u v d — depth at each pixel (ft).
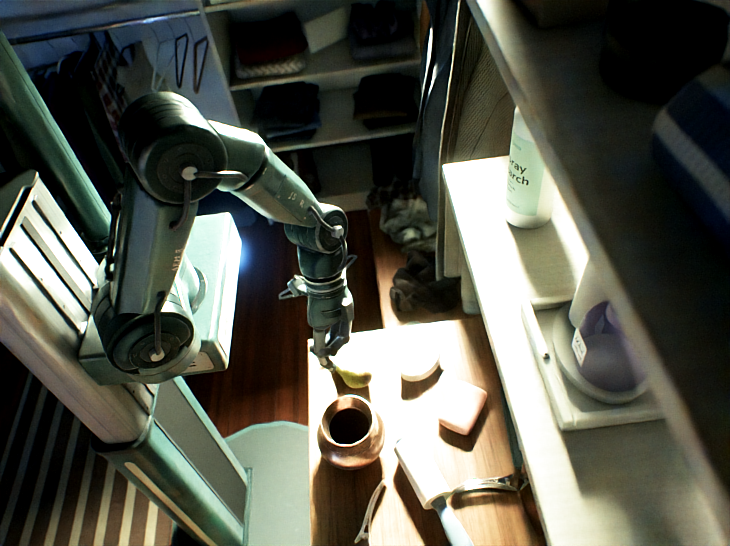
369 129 7.757
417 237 5.985
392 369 3.568
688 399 0.755
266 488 5.226
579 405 1.813
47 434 6.752
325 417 3.083
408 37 7.038
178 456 3.734
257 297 7.844
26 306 2.398
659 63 1.130
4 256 2.272
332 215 2.388
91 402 2.935
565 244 2.316
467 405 3.254
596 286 1.771
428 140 4.425
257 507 5.120
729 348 0.798
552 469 1.721
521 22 1.494
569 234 2.351
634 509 1.618
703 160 0.849
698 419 0.736
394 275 5.634
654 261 0.917
